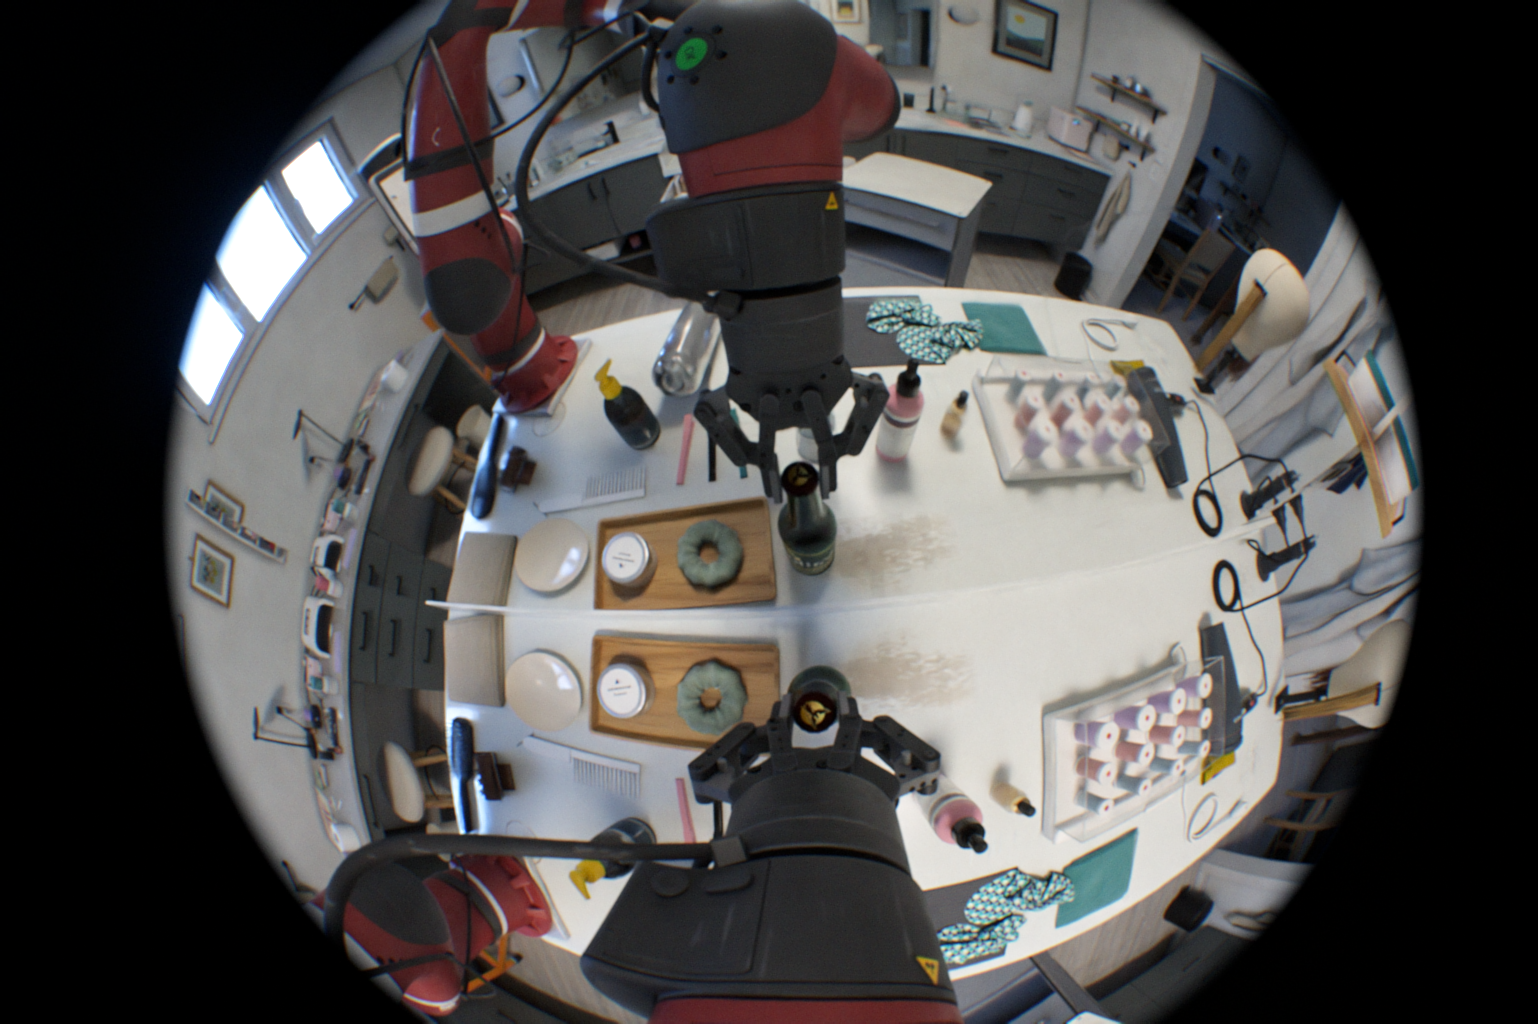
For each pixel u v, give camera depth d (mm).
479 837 53
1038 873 304
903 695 435
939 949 54
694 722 418
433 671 1047
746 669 461
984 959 246
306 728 424
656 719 443
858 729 195
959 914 297
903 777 160
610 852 74
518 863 329
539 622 506
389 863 103
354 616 707
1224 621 385
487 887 252
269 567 486
